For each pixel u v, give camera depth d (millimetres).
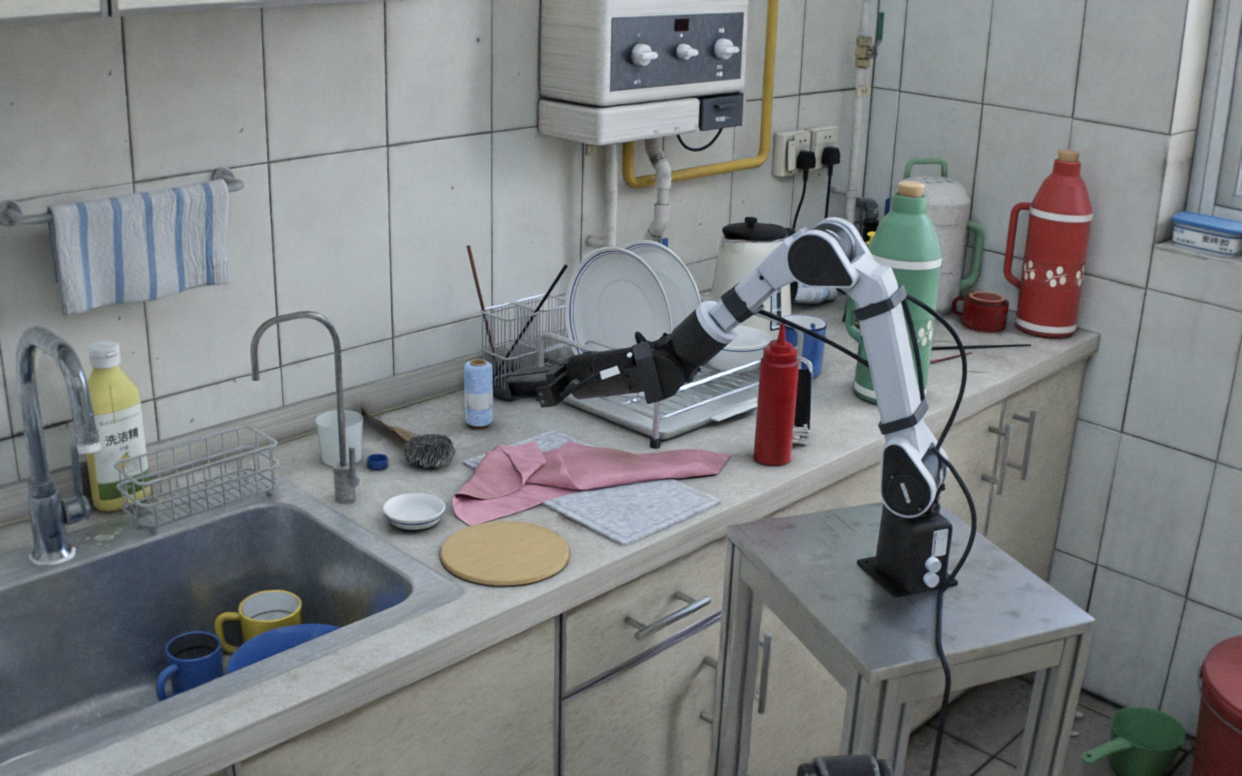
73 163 1527
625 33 1940
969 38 2522
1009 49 2465
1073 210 2334
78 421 1291
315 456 1807
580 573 1511
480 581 1476
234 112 1670
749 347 2003
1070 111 2404
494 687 1478
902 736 1796
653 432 1864
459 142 1959
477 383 1888
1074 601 2644
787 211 2615
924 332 2015
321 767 1314
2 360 1529
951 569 1505
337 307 1879
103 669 1535
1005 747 2488
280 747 1267
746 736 1687
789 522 1615
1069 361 2385
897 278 1977
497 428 1925
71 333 1586
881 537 1476
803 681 2007
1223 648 2209
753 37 2391
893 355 1397
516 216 2086
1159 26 2234
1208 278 2281
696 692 1791
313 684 1272
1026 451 2303
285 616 1662
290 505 1653
